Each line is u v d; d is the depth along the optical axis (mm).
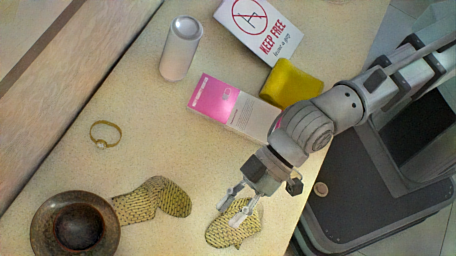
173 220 1132
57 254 1037
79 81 1079
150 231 1109
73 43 929
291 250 1976
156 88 1265
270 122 1280
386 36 2581
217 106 1264
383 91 998
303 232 1812
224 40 1377
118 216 1102
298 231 1860
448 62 1050
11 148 915
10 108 819
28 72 811
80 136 1165
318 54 1432
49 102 975
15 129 886
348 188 1828
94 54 1078
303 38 1445
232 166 1222
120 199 1118
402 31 2623
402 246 2095
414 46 1054
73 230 1057
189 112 1258
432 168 1793
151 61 1295
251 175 934
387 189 1864
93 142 1166
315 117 927
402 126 1827
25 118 903
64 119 1121
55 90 971
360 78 998
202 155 1216
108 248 1064
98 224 1053
